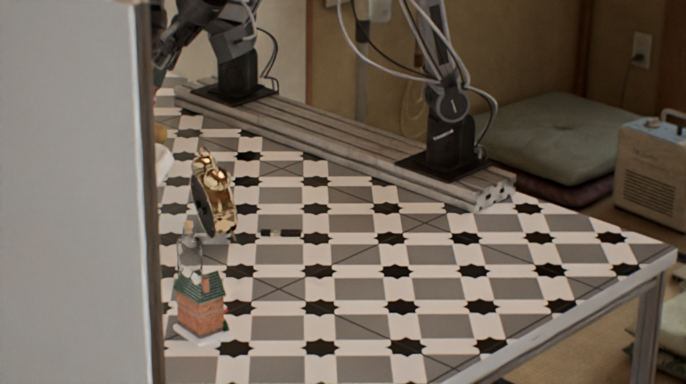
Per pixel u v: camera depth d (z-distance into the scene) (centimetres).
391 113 467.4
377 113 462.3
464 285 228.2
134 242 151.7
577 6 526.5
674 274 408.9
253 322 216.3
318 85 438.3
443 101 253.8
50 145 157.3
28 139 160.1
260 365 204.6
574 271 233.2
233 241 242.3
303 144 279.2
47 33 151.5
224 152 279.2
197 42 392.4
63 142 155.4
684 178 430.3
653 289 242.9
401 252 239.0
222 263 234.5
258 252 238.5
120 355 159.9
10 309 173.9
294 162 274.8
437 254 238.5
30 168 161.5
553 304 222.6
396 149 271.2
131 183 148.9
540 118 488.5
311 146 278.1
